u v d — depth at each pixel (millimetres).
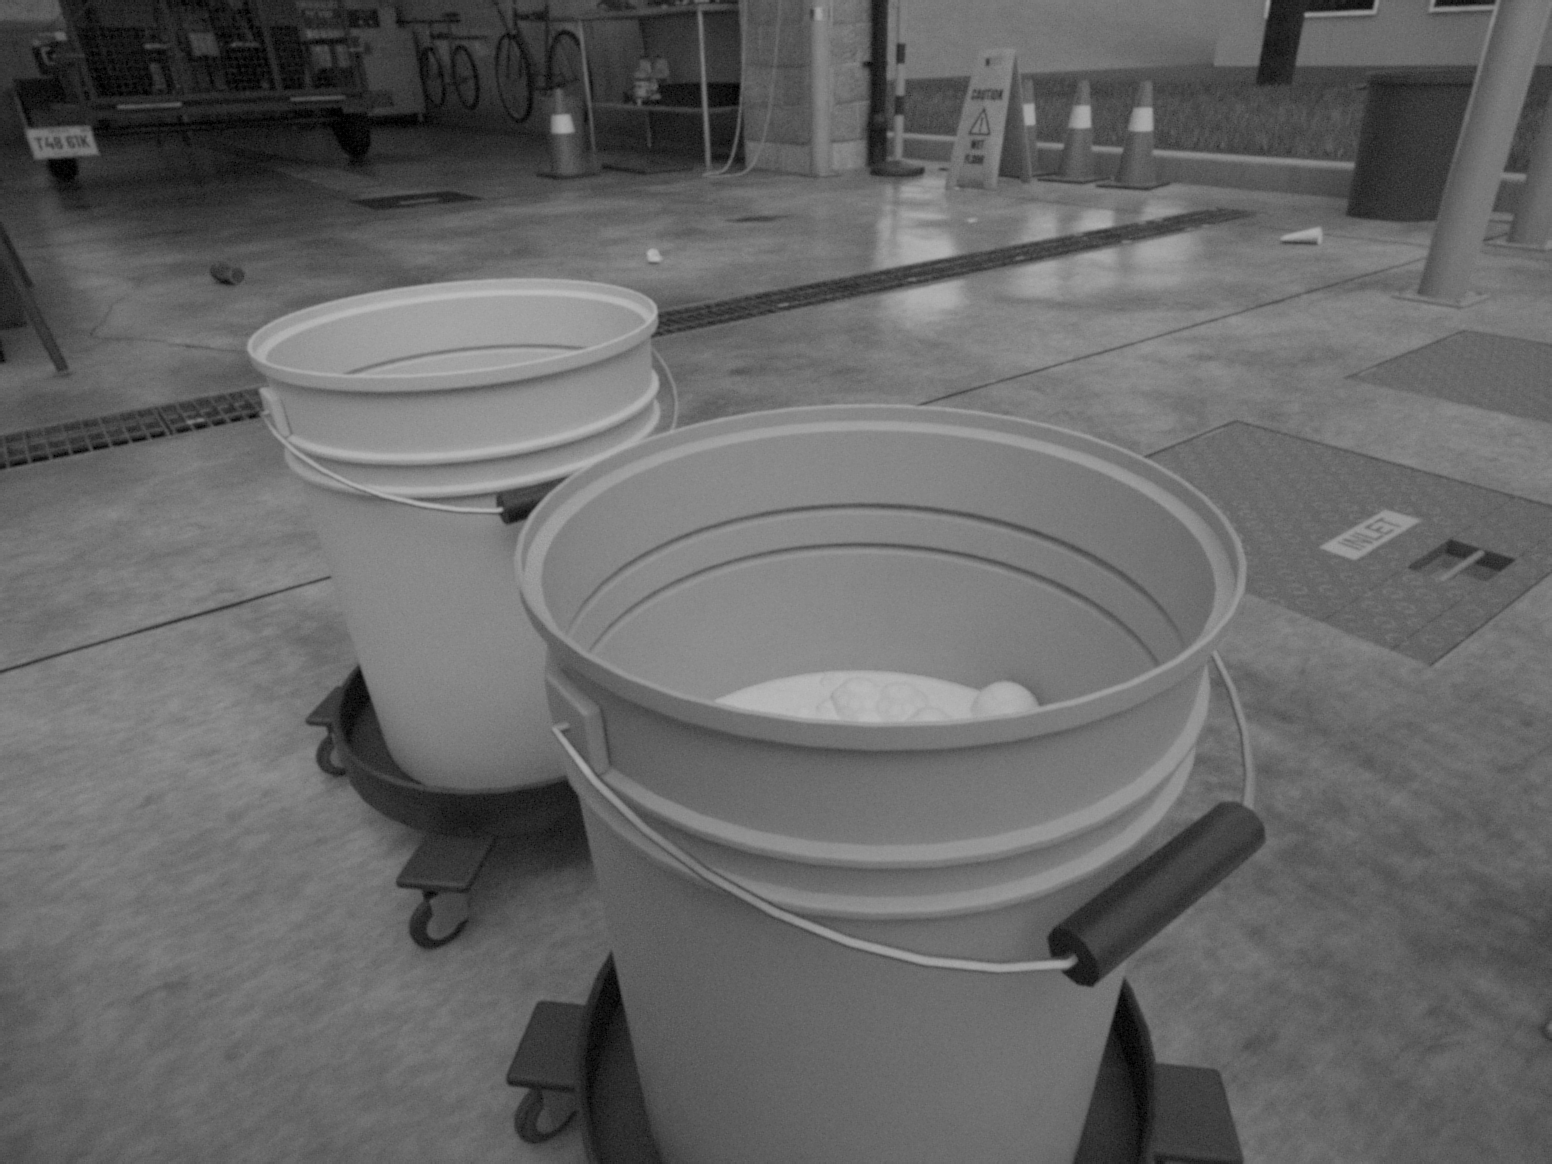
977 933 359
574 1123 668
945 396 2028
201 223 4473
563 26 8145
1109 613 522
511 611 744
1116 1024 619
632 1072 605
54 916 842
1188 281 2944
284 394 690
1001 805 329
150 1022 746
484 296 902
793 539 589
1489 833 890
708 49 6711
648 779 357
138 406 2107
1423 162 3672
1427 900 823
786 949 367
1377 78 3675
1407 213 3768
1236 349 2286
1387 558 1364
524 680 777
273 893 859
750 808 336
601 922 822
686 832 358
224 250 3813
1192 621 430
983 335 2453
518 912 834
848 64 5619
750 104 5918
